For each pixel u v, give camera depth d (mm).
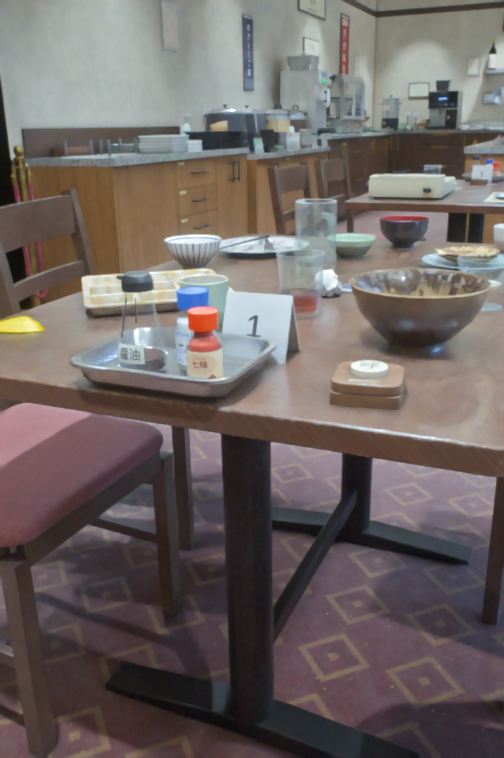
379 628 1504
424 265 1488
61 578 1692
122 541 1839
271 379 837
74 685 1366
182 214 4585
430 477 2139
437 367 867
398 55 10219
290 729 1208
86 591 1643
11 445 1326
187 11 5456
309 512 1893
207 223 4918
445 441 670
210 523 1914
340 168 3747
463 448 664
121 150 4452
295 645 1459
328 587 1640
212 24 5838
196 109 5760
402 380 753
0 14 3742
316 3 7928
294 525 1857
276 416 734
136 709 1306
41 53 4056
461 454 666
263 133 5615
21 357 936
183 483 1730
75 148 4226
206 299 830
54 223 1934
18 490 1163
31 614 1126
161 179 4302
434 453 677
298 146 6267
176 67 5405
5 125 3884
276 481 2133
